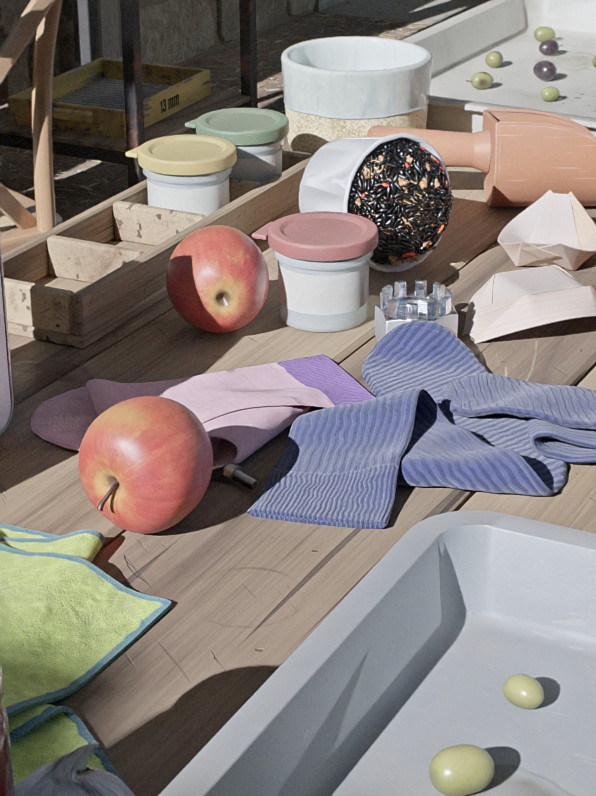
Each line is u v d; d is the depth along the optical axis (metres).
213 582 0.849
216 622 0.816
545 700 0.750
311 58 1.464
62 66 4.754
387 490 0.914
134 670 0.780
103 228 1.257
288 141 1.444
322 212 1.159
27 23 2.410
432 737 0.726
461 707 0.746
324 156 1.233
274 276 1.226
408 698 0.752
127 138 3.776
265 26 5.686
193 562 0.867
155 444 0.857
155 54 5.125
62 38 4.743
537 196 1.326
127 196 1.278
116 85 4.210
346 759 0.711
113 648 0.792
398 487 0.937
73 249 1.187
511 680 0.742
